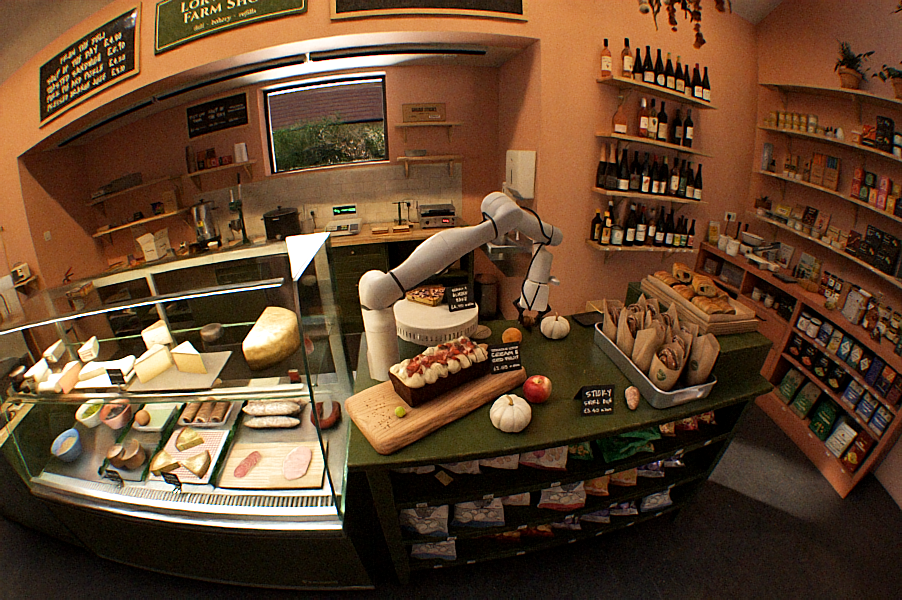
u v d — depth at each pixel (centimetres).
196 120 238.3
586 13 162.3
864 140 96.9
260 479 99.4
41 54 91.1
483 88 267.4
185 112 231.0
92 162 226.1
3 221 146.5
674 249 235.9
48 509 85.6
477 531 109.5
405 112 256.4
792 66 139.8
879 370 102.1
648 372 99.1
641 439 100.9
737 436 184.6
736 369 94.8
